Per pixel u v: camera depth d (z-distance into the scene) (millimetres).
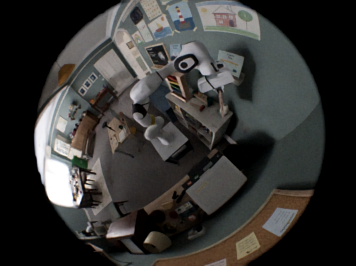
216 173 590
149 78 392
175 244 358
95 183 1938
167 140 1065
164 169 1616
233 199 572
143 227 527
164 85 1979
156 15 288
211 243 217
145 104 527
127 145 2088
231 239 161
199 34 398
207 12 147
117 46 1699
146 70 3570
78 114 2301
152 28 519
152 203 749
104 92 2554
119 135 1574
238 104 756
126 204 1468
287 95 239
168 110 1582
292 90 178
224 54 430
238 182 514
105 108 3079
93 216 1375
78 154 2799
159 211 644
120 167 1895
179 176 1498
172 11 214
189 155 1603
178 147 1083
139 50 1230
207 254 128
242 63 380
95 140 2779
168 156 1071
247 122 810
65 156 2122
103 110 3055
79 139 2558
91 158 2468
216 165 614
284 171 235
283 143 395
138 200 1465
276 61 163
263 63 260
